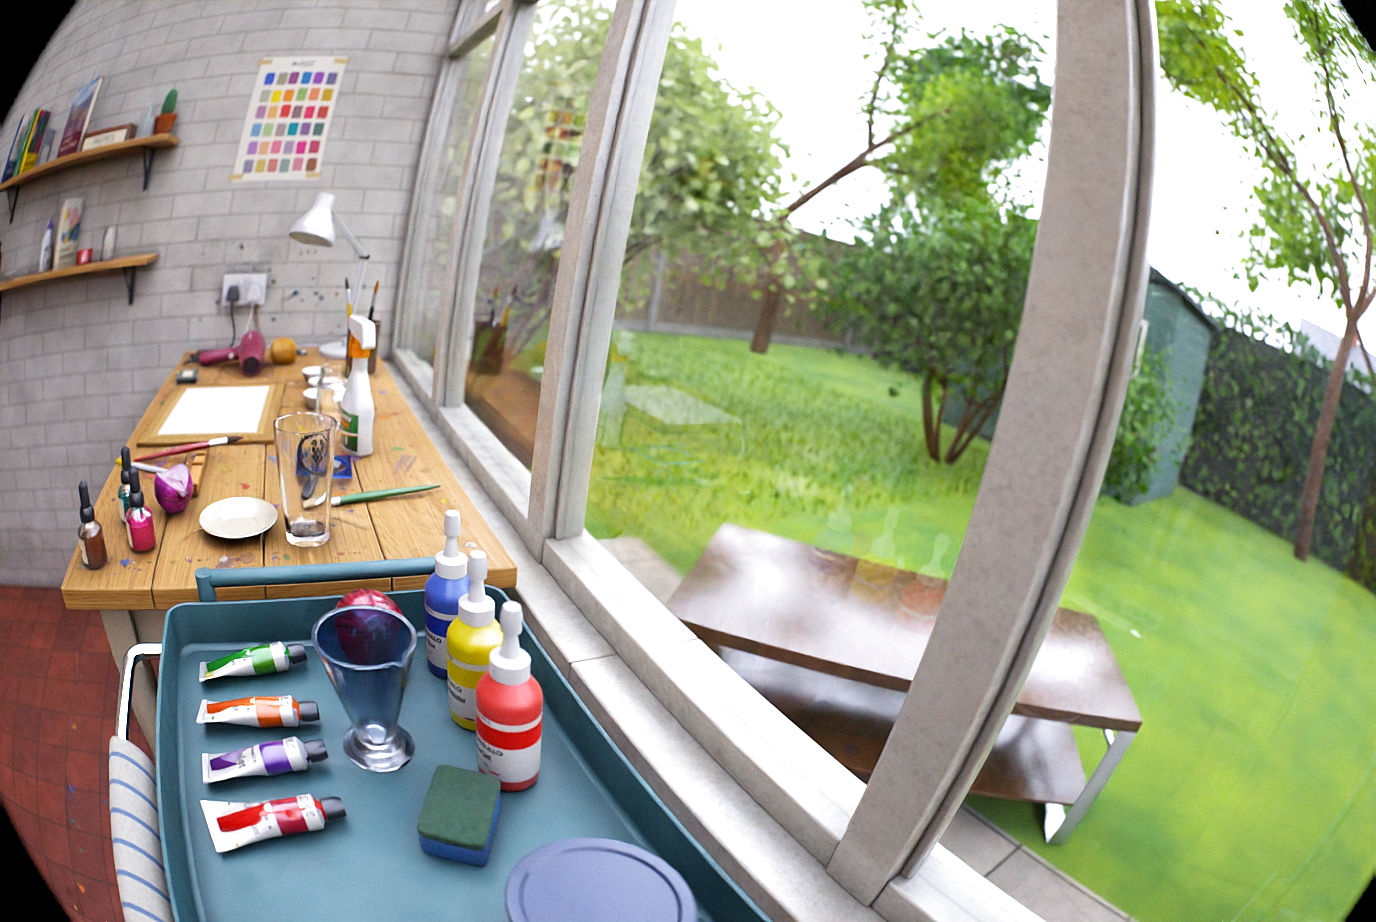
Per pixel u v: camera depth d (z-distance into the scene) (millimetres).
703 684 670
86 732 878
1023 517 357
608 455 3702
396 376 1744
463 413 1391
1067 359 328
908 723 424
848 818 505
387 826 384
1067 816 1348
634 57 727
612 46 737
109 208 1113
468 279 1341
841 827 494
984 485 379
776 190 4733
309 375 1346
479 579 487
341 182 1613
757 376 7056
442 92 1647
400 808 406
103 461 1359
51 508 1221
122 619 535
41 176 809
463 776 428
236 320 1560
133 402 1395
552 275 3828
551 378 869
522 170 2889
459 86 1698
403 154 1693
